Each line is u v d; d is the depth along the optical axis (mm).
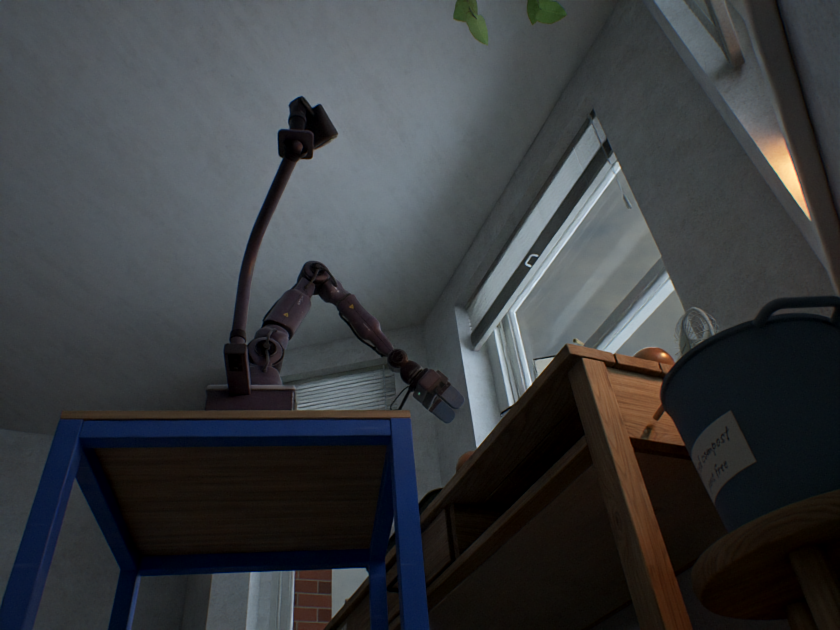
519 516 1183
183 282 3033
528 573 1385
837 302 722
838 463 647
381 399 3222
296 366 3359
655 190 1877
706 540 1339
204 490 1254
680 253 1732
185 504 1287
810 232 1288
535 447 1281
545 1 1421
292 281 3087
